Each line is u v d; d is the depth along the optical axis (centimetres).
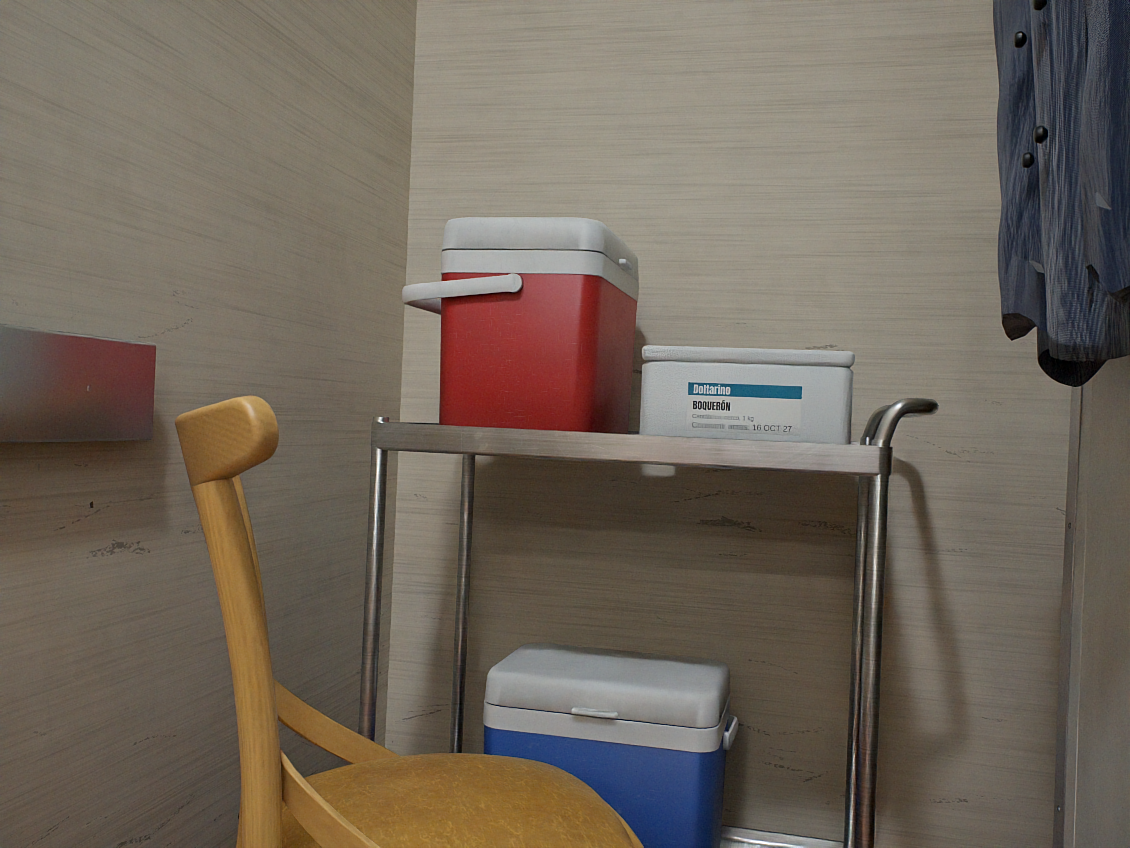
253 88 155.4
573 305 155.1
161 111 134.7
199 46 142.1
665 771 157.3
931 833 190.1
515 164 208.7
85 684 125.6
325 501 183.5
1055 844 114.1
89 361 118.8
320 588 183.2
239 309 154.1
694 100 200.5
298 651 176.5
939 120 190.4
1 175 109.6
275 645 168.9
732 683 198.4
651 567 202.0
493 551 209.3
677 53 201.3
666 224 201.6
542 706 161.6
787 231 196.4
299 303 171.4
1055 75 84.1
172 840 144.4
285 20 163.6
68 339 115.4
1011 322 103.5
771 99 197.2
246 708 91.7
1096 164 69.7
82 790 126.1
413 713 213.1
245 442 83.4
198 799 149.9
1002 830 187.4
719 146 199.4
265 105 158.8
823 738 194.5
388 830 104.3
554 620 206.4
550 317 155.9
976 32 189.0
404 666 213.6
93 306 123.8
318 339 178.3
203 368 145.9
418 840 102.5
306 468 176.2
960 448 189.2
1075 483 111.2
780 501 196.4
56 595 120.1
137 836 136.8
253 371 158.6
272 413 84.2
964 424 189.1
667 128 201.7
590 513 204.8
